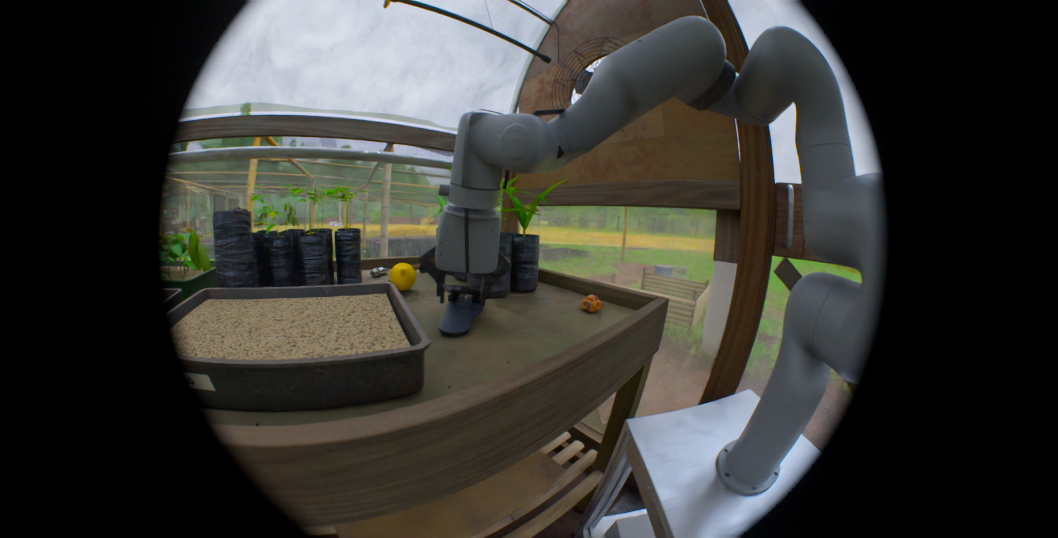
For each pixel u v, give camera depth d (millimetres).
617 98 245
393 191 8416
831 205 109
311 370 137
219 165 2258
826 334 102
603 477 364
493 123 278
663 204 585
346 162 3711
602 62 231
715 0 332
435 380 242
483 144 289
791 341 160
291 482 60
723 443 230
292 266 367
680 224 34404
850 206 81
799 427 105
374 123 759
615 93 241
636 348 359
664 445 271
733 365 413
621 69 209
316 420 130
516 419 195
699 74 192
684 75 195
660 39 183
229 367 83
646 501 195
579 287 610
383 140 794
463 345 326
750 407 287
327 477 82
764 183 371
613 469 334
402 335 243
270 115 482
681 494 166
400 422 130
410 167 4359
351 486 92
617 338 302
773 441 126
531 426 210
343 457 94
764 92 162
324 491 76
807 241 157
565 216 32896
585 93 304
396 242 6592
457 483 157
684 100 276
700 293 2588
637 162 648
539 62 939
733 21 346
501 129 270
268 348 143
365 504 95
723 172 461
